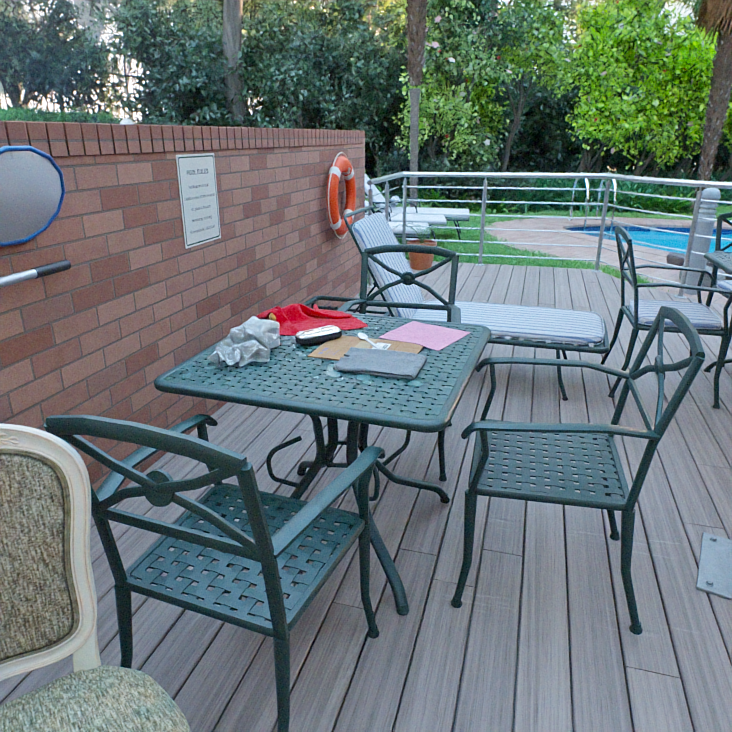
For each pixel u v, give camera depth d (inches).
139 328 101.16
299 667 66.65
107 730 38.53
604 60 478.84
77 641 44.15
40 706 40.25
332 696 63.06
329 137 179.66
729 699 62.35
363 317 94.32
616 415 80.15
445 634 70.78
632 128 481.97
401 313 141.76
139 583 55.19
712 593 76.53
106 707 40.24
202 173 115.00
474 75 439.21
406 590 77.75
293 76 505.73
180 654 68.33
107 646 69.49
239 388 67.94
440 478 102.28
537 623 72.31
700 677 64.91
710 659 67.12
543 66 491.23
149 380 105.26
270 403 64.69
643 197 470.64
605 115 503.95
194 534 47.86
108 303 93.15
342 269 205.08
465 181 467.75
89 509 43.12
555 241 345.39
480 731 59.24
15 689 64.18
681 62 492.66
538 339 133.73
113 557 53.95
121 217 94.15
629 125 476.20
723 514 92.74
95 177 87.85
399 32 772.01
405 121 469.90
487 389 139.28
